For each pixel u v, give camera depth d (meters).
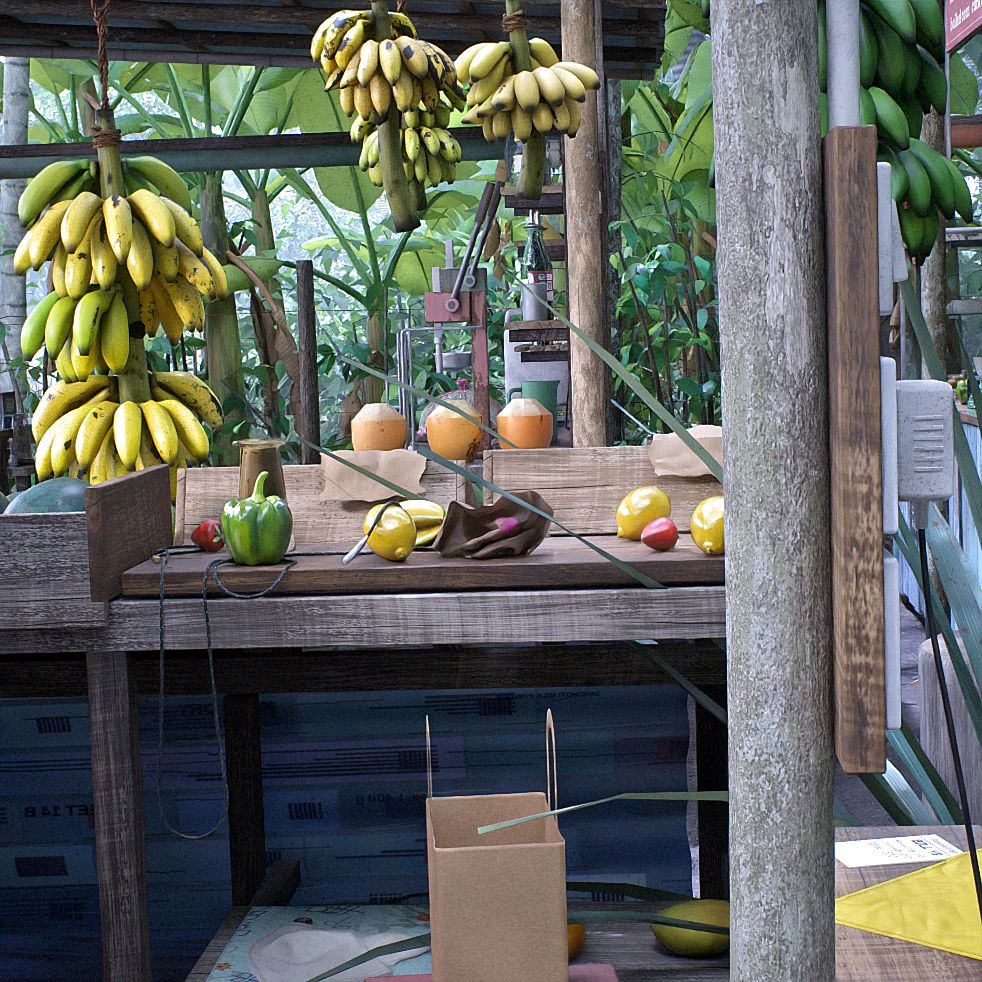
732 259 0.966
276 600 2.418
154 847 3.411
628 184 9.624
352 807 3.369
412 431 5.362
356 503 2.761
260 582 2.433
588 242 4.750
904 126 1.749
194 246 3.201
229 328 9.235
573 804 3.343
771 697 0.979
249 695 3.261
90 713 2.445
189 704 3.357
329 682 3.227
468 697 3.317
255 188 12.475
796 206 0.956
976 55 15.605
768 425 0.965
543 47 3.253
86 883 3.446
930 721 3.412
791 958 0.991
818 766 0.987
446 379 8.766
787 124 0.952
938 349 6.430
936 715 3.387
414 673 3.213
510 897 2.118
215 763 3.374
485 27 6.537
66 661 3.266
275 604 2.418
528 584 2.411
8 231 9.576
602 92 4.891
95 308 3.142
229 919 2.898
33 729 3.396
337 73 2.699
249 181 12.467
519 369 7.274
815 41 0.963
